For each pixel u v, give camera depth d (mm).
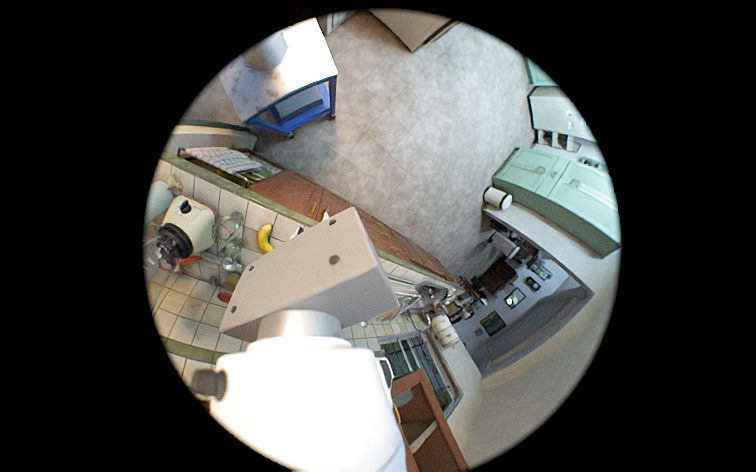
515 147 1408
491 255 3689
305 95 481
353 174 1173
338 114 803
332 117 782
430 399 428
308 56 202
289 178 724
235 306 65
